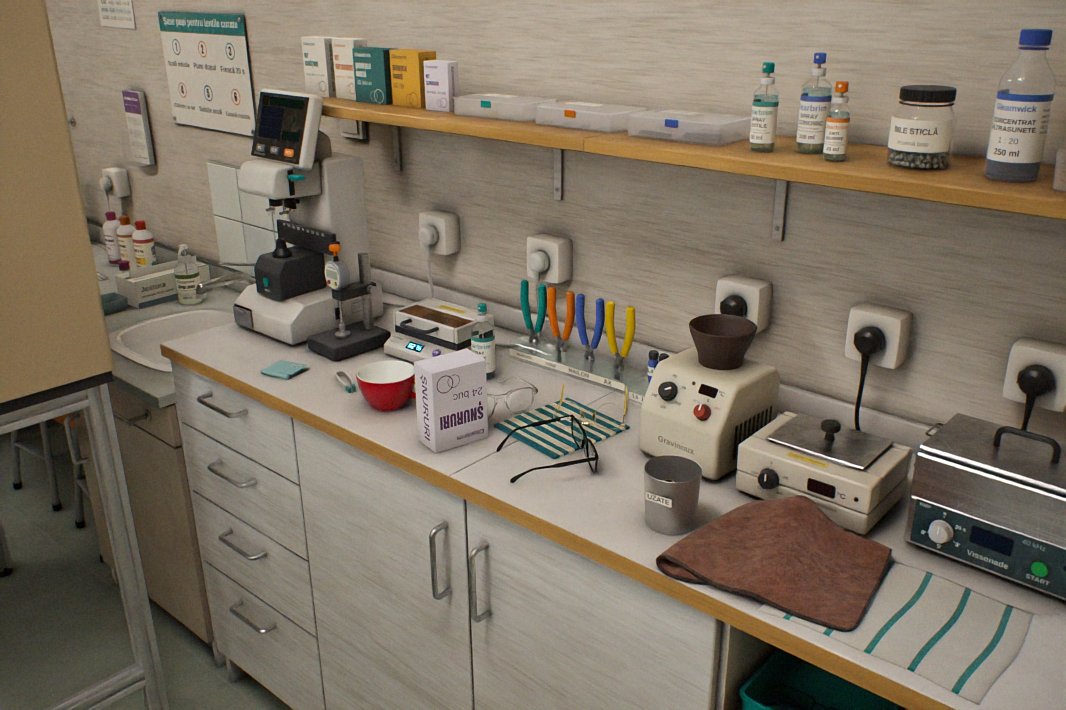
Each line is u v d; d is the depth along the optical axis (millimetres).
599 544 1308
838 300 1562
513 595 1487
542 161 1900
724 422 1418
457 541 1545
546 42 1808
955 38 1331
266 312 2029
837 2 1424
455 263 2160
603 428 1620
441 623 1646
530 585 1452
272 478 1900
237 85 2516
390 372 1761
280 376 1847
